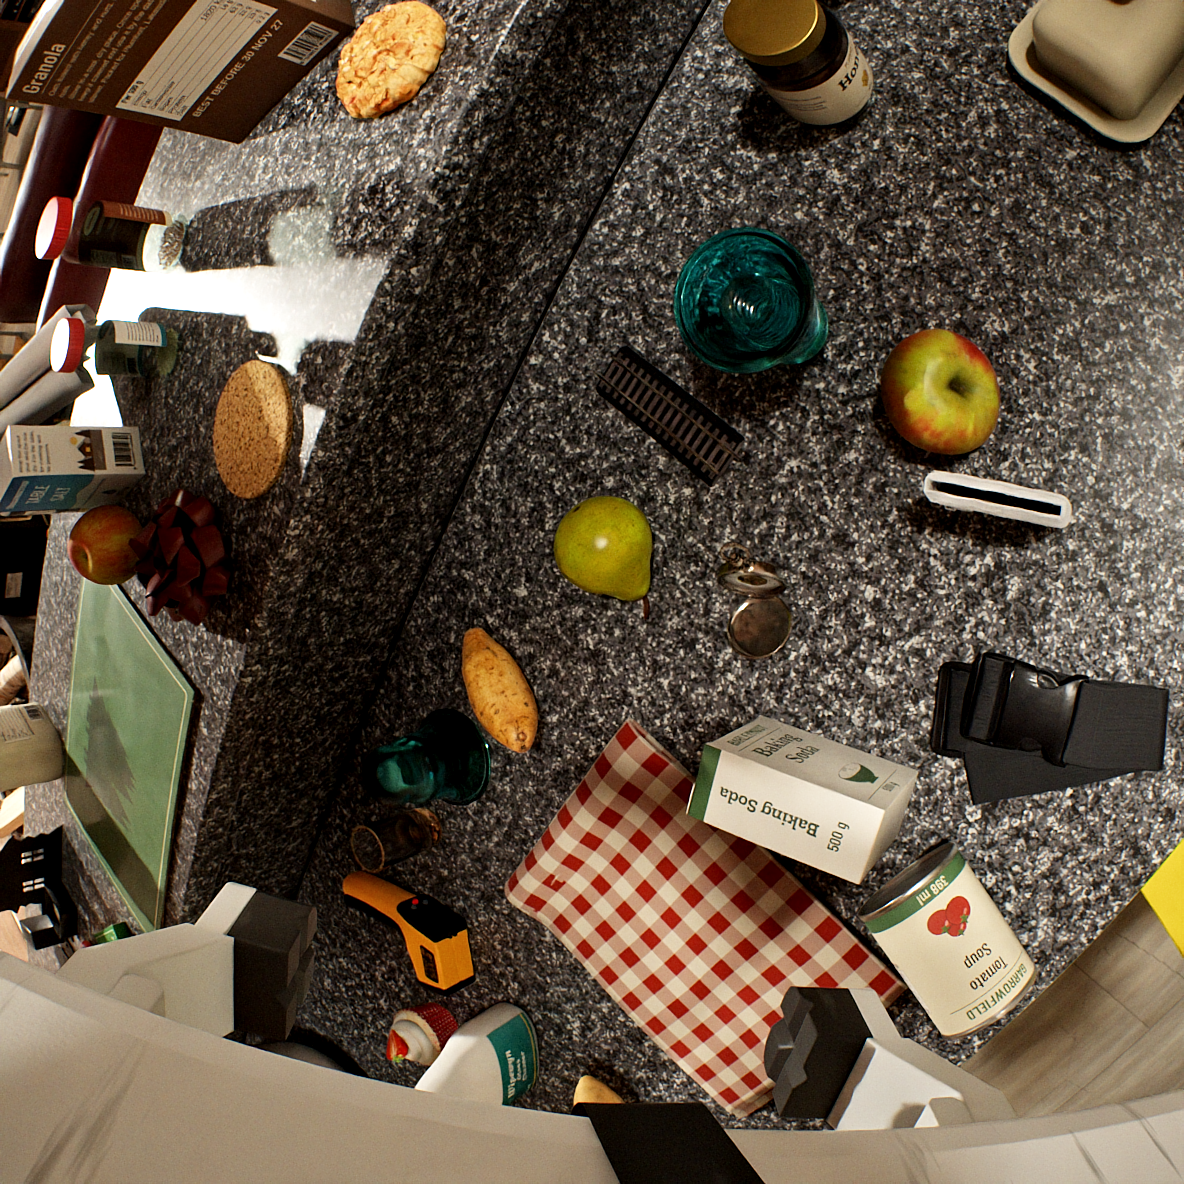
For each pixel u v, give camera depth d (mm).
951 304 481
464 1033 698
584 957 688
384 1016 875
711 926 617
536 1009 737
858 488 533
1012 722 462
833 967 558
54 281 1512
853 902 554
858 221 509
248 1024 109
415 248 491
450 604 749
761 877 590
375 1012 884
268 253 561
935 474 424
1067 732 442
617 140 592
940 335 437
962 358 432
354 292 507
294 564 587
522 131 525
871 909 497
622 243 617
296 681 722
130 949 94
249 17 446
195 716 664
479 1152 67
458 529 736
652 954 650
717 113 556
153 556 592
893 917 462
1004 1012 423
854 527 537
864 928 550
